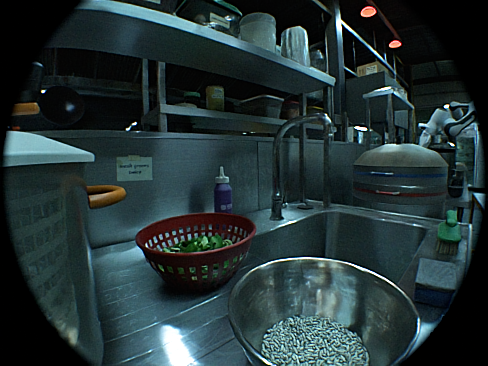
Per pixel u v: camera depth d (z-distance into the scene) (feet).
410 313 0.572
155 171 2.096
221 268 1.093
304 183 3.363
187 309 1.024
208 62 2.064
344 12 9.081
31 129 12.828
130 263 1.507
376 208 3.154
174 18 1.422
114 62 7.874
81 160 0.579
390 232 2.294
